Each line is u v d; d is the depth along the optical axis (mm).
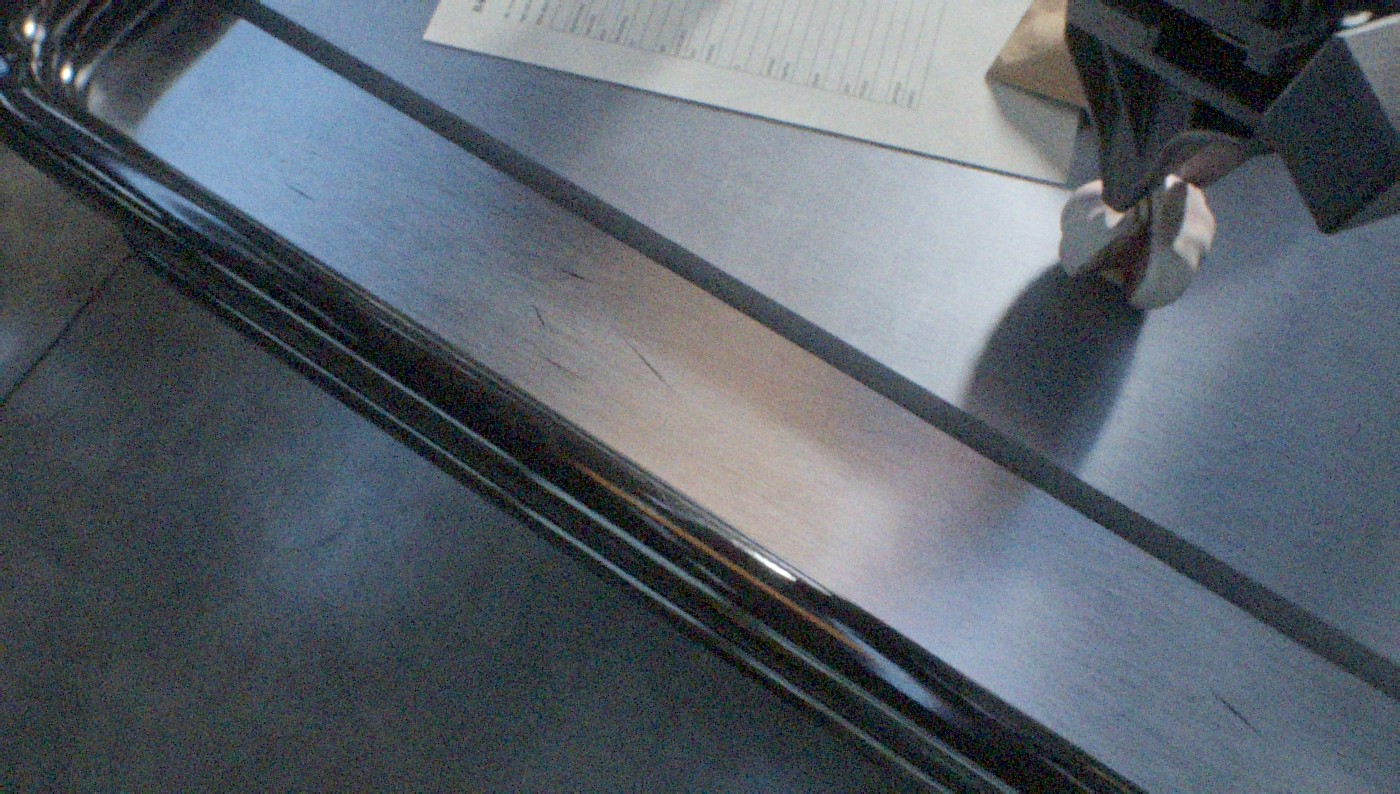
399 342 332
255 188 410
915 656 297
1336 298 369
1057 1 402
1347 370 359
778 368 378
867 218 384
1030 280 374
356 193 408
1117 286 372
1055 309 370
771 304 375
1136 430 353
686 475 365
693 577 307
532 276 394
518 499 421
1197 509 343
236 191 410
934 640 343
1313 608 331
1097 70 304
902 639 302
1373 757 327
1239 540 339
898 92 402
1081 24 282
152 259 465
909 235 381
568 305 389
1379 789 324
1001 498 359
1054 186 387
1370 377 358
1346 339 363
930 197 387
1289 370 360
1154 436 352
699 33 414
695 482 364
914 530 356
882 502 360
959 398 359
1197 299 370
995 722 288
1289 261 374
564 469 316
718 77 407
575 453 318
